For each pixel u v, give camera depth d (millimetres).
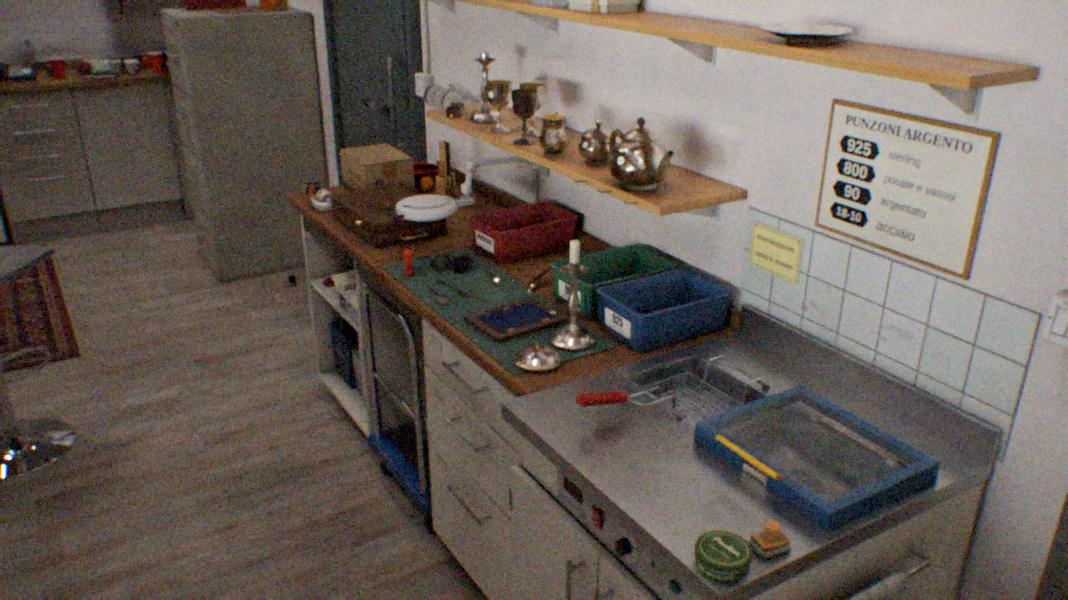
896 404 1765
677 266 2315
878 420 1751
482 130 2572
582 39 2467
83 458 3104
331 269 3314
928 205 1627
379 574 2569
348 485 2968
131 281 4598
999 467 1626
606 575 1620
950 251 1608
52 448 3125
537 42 2669
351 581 2541
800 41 1679
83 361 3775
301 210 3024
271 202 4576
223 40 4178
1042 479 1558
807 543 1405
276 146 4488
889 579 1475
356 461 3099
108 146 5118
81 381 3614
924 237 1649
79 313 4227
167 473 3025
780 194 1950
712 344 2058
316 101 4515
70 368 3716
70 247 5059
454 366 2200
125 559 2621
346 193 2888
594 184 2102
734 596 1315
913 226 1664
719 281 2185
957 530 1639
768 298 2039
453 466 2351
